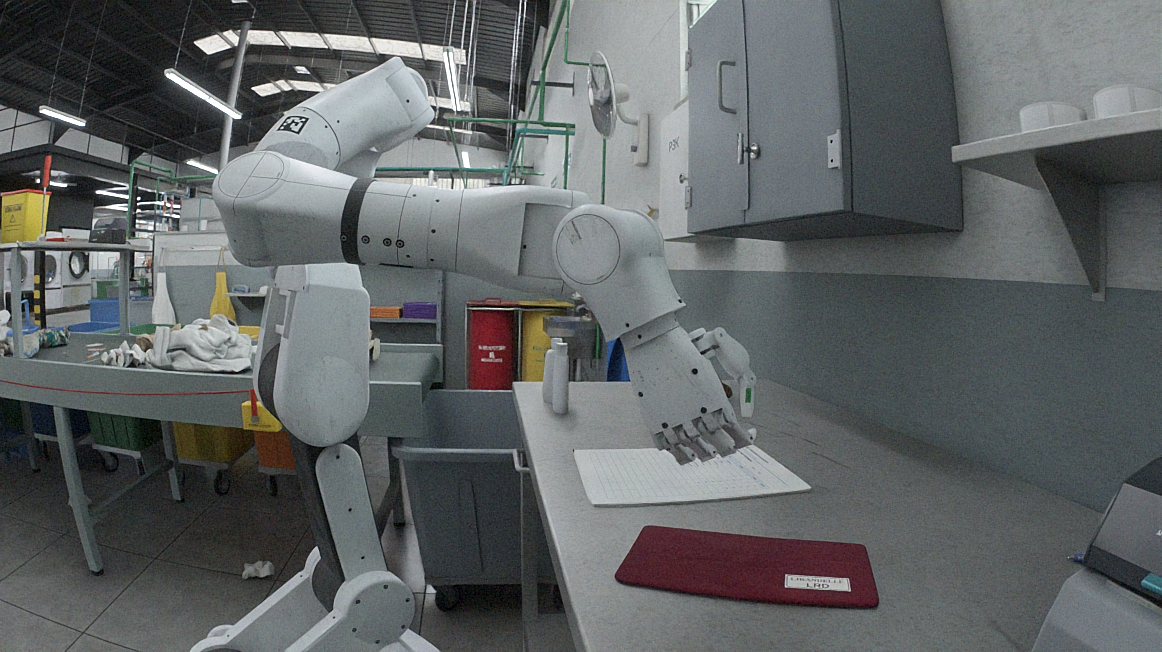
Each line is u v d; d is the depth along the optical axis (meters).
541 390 1.279
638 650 0.358
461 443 2.298
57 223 9.534
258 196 0.434
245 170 0.450
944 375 0.825
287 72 14.023
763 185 0.968
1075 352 0.542
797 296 1.348
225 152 9.888
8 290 7.641
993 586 0.374
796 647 0.347
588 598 0.432
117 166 9.170
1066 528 0.445
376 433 1.496
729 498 0.656
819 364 1.240
